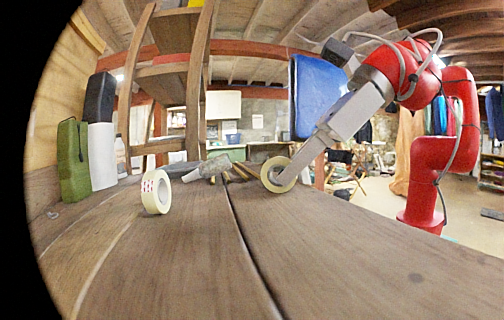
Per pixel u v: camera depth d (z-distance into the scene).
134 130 2.143
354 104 0.197
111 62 0.703
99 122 0.230
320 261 0.107
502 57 0.801
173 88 0.866
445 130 2.056
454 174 4.505
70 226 0.065
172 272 0.080
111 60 0.693
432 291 0.065
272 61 2.428
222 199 0.235
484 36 0.756
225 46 1.373
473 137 0.240
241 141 3.316
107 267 0.056
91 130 0.205
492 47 0.741
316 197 0.244
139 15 0.539
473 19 0.628
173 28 0.624
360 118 0.202
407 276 0.082
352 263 0.103
